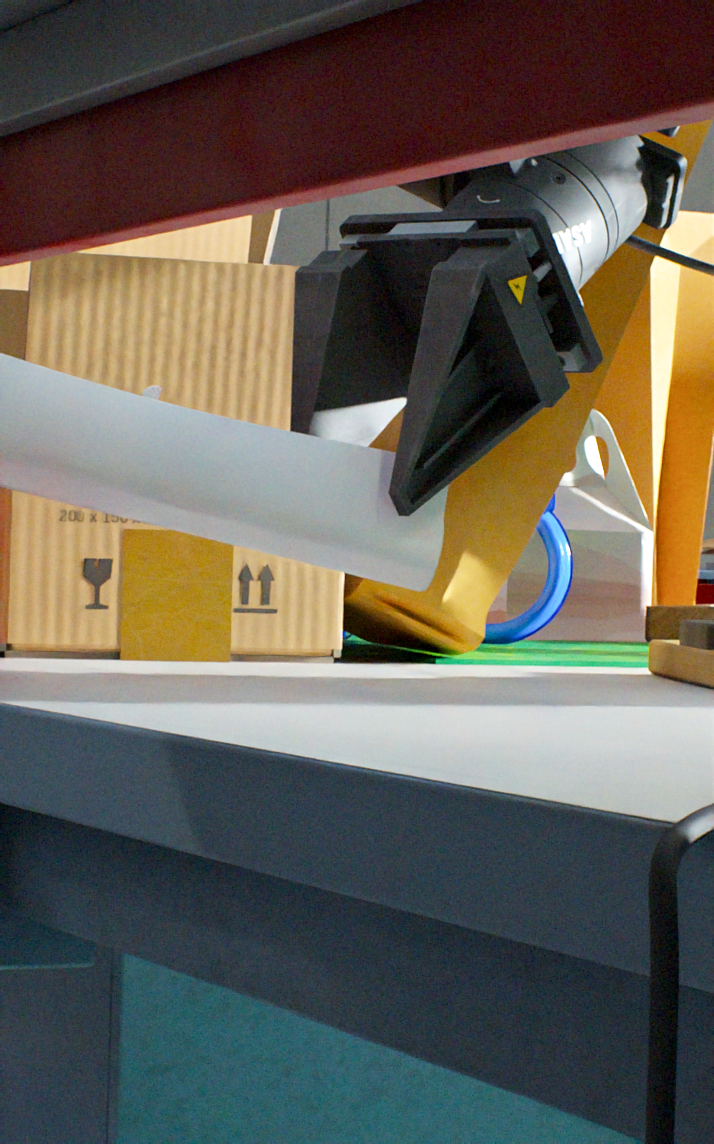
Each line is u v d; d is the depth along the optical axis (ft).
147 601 4.450
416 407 4.079
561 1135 4.836
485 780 2.336
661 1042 1.860
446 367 4.066
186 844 2.746
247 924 2.826
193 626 4.475
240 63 2.677
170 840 2.780
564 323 4.213
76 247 3.103
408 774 2.373
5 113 3.105
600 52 2.114
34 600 4.391
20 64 3.067
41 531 4.393
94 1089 4.634
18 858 3.393
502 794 2.229
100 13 2.868
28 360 4.368
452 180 4.431
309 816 2.513
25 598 4.386
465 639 4.641
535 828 2.172
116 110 2.945
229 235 5.618
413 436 4.070
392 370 4.304
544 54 2.185
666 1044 1.859
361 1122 4.703
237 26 2.575
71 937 3.494
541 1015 2.326
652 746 2.820
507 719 3.200
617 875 2.068
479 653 4.956
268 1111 4.643
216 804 2.687
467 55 2.292
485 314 4.121
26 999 4.915
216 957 2.888
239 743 2.680
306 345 4.229
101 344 4.402
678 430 6.360
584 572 6.019
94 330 4.395
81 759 2.989
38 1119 4.851
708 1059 2.114
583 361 4.228
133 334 4.416
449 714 3.262
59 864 3.275
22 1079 4.922
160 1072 4.575
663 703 3.658
